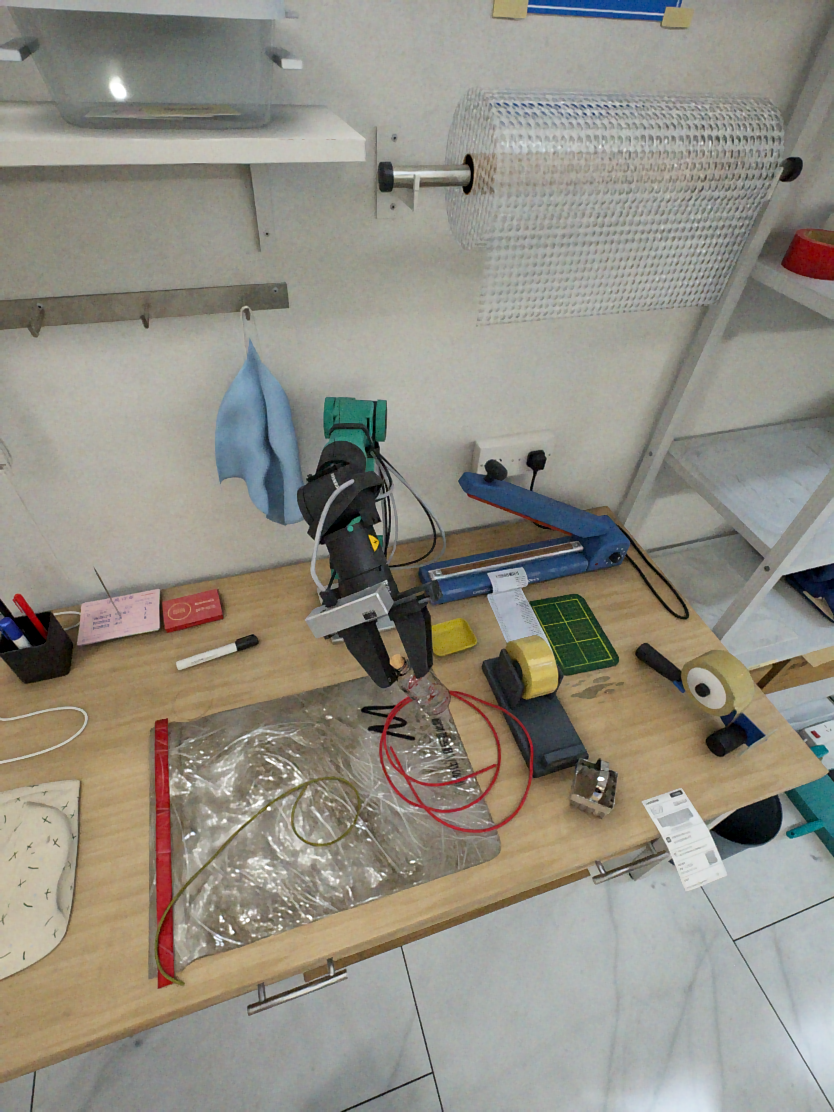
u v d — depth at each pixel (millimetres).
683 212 711
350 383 949
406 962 1325
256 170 685
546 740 911
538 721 934
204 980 692
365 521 605
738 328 1127
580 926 1394
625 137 640
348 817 835
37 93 594
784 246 1021
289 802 846
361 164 730
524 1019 1263
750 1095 1193
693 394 1151
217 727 924
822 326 1195
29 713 921
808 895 1469
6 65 574
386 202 767
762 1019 1284
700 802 877
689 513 1552
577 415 1161
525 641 919
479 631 1088
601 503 1398
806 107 814
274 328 845
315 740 917
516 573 1145
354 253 804
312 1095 1160
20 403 810
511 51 693
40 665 937
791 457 1228
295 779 871
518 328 973
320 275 811
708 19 733
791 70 809
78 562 1040
